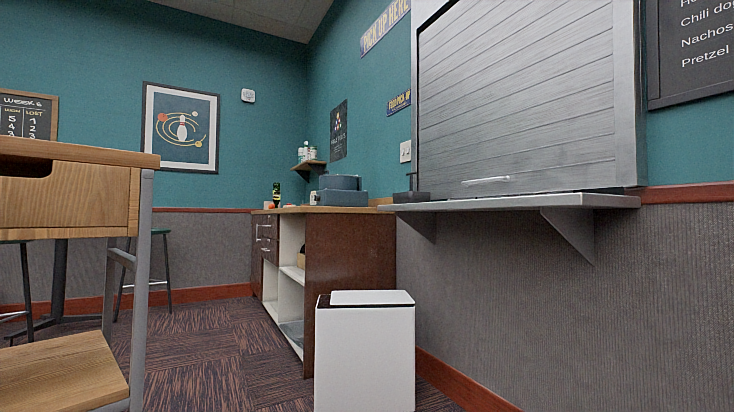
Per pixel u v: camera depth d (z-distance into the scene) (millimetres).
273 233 2346
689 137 791
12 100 2617
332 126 2961
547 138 1061
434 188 1568
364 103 2385
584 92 964
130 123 2967
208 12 3232
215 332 2316
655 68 841
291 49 3696
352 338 1362
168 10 3145
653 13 850
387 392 1363
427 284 1665
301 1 3049
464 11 1421
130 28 2999
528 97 1128
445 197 1495
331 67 3036
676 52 812
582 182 961
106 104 2893
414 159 1700
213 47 3316
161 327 2422
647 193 854
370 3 2341
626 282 895
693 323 777
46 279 2670
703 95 762
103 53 2899
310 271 1681
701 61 772
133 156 705
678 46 809
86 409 642
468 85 1385
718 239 744
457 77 1447
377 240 1876
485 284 1328
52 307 2304
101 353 859
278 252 2241
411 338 1382
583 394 987
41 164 683
